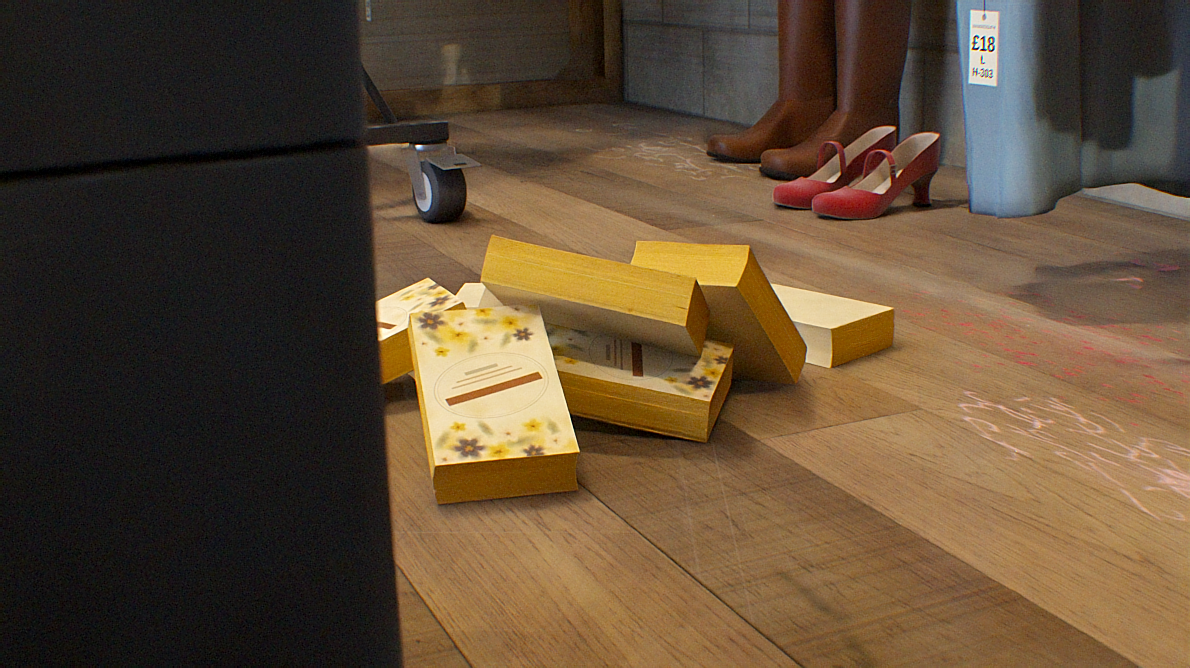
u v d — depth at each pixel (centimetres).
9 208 31.4
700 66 342.0
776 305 120.3
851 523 96.3
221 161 33.3
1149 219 204.0
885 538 93.6
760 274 116.7
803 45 263.2
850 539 93.7
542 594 86.9
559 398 105.6
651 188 238.6
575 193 235.3
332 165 34.4
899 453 109.6
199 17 32.2
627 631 81.8
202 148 33.0
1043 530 93.8
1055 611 81.9
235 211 33.7
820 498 101.0
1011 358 134.6
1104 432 112.7
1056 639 78.4
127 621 34.9
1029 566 88.3
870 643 79.1
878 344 138.1
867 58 242.7
